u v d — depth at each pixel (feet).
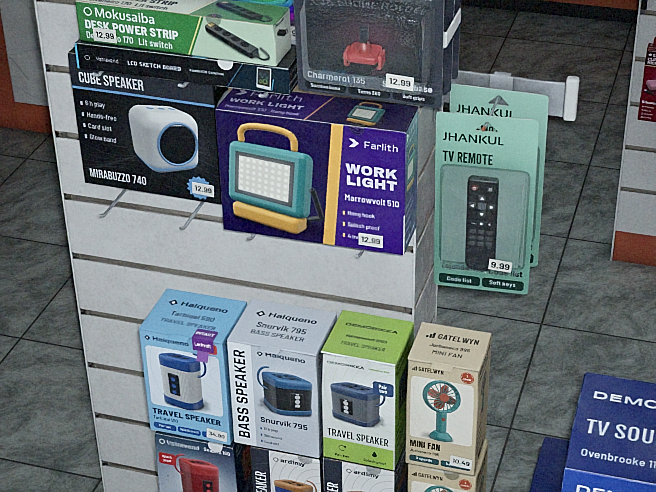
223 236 6.248
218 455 5.533
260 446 5.473
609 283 9.643
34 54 11.236
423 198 5.997
